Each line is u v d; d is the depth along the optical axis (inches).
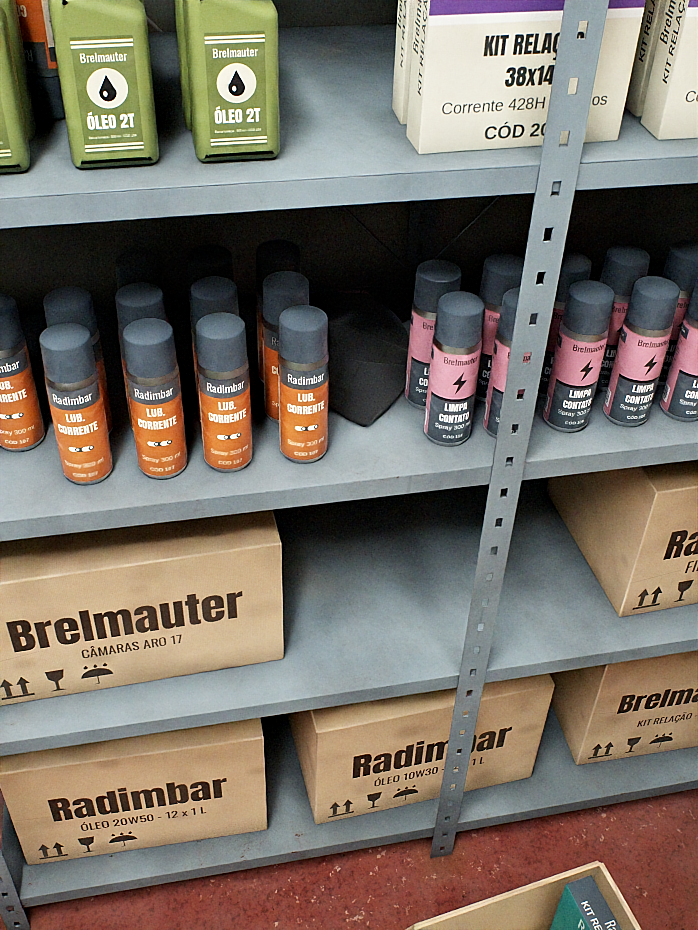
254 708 56.40
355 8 50.42
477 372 46.89
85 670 55.38
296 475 47.11
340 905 68.66
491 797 70.86
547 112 37.08
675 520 57.20
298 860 71.04
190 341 55.28
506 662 59.06
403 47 39.18
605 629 61.19
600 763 73.20
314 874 70.29
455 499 69.69
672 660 66.66
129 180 36.26
